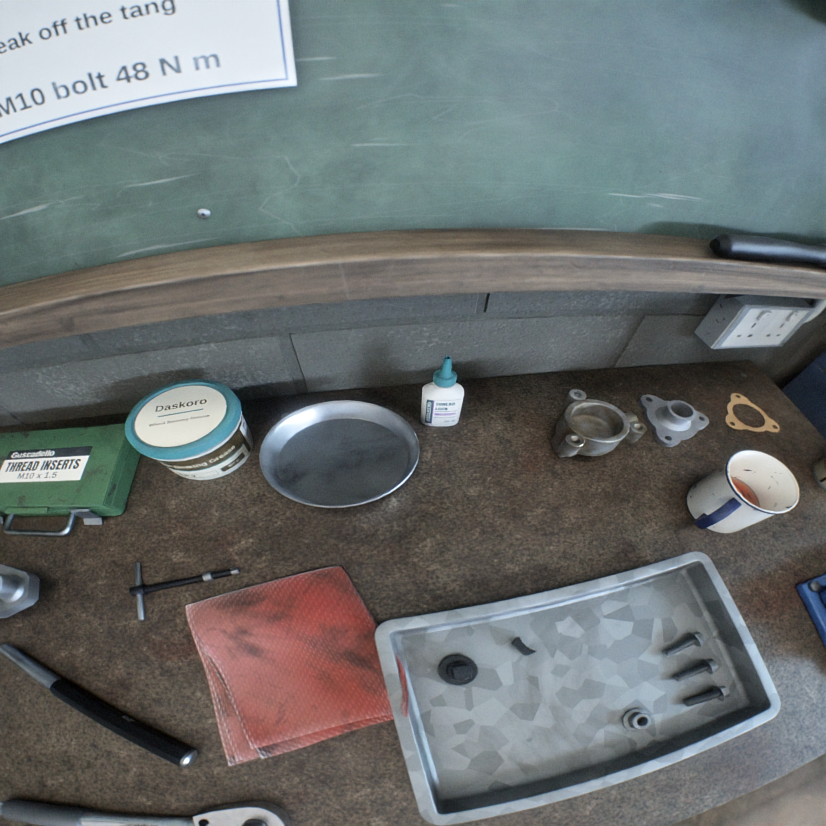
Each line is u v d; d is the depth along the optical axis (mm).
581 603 313
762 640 272
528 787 195
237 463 409
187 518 371
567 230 291
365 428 437
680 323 468
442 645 290
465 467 421
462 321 426
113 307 205
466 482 408
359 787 204
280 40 142
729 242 257
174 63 142
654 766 187
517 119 208
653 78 177
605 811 180
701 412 479
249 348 415
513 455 432
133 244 250
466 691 261
